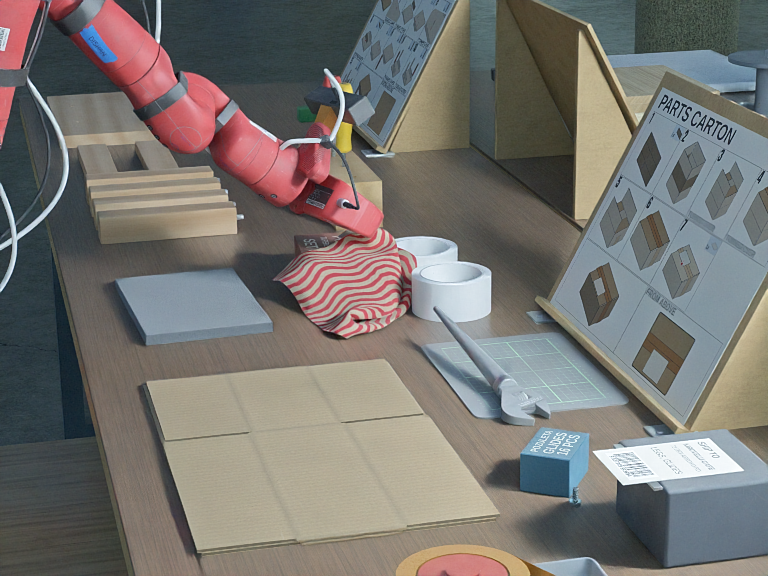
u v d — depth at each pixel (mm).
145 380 1998
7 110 1950
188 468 1742
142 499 1691
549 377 1985
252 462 1754
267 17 9811
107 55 2007
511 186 2806
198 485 1703
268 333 2146
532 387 1956
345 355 2068
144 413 1902
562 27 2646
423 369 2021
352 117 2162
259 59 8593
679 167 2035
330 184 2161
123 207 2589
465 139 3058
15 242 2003
